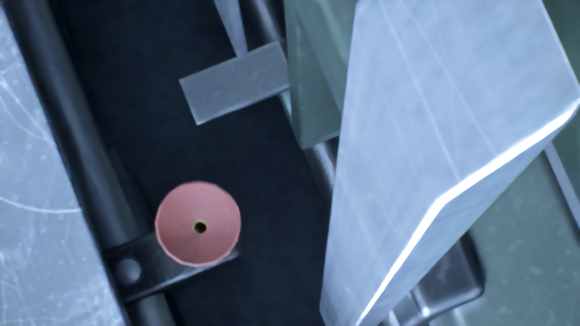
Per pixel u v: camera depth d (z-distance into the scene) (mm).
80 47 1110
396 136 94
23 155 399
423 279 192
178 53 1108
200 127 1099
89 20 1113
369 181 122
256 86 403
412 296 192
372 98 98
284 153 1095
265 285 1079
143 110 1102
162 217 398
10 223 396
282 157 1094
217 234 401
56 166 398
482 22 75
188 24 1111
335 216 181
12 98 401
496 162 79
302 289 1079
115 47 1109
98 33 1111
